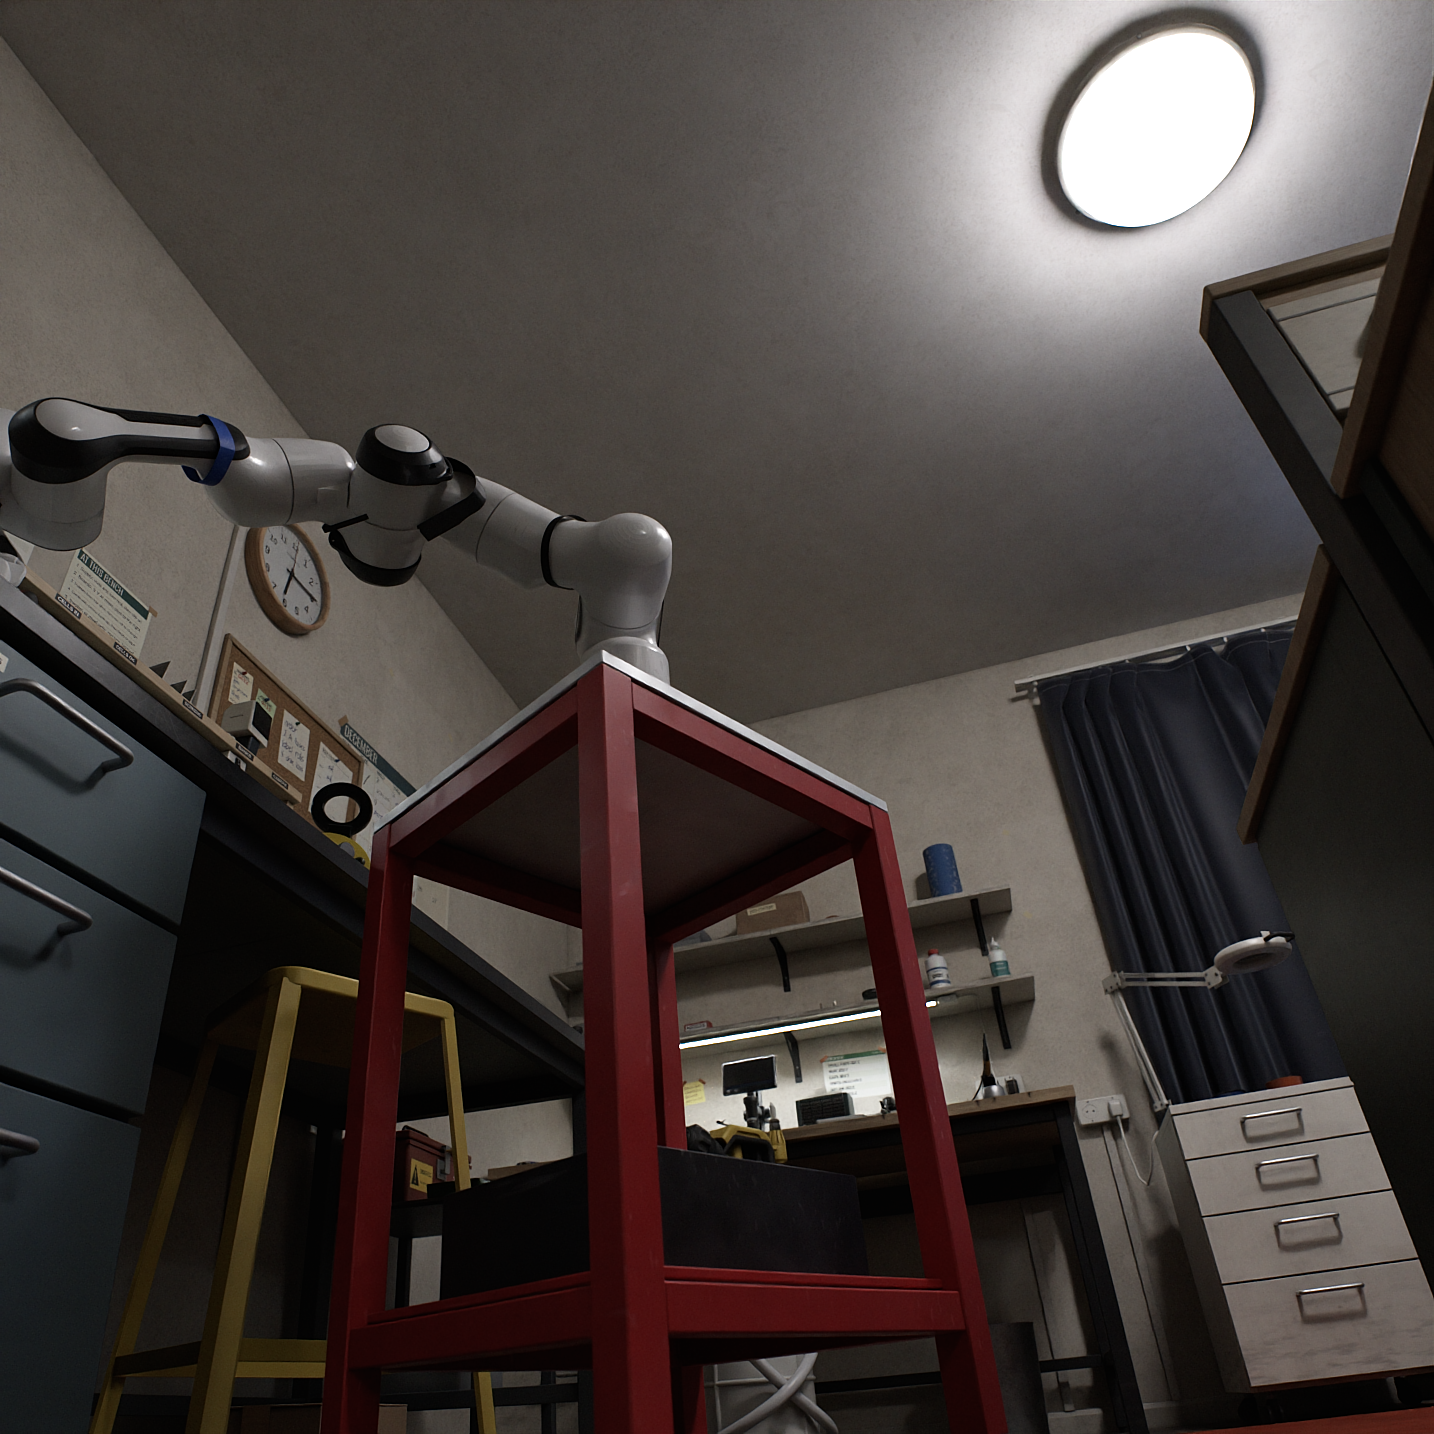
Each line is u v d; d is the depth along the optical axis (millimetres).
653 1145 727
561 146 2266
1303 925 1201
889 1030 1055
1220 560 3536
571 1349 1018
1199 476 3203
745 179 2353
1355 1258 2177
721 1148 2374
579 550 1302
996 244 2519
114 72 2064
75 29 1990
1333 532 863
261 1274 1960
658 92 2180
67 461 1043
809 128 2262
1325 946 1141
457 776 1073
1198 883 3157
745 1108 3192
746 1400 2062
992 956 3272
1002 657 3934
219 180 2272
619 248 2481
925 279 2593
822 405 2910
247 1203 1104
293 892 1262
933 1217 946
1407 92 2229
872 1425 2835
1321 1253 2203
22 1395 735
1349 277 975
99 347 2102
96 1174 851
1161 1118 2940
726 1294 715
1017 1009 3296
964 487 3198
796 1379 2041
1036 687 3754
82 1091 858
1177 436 3063
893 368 2816
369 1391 862
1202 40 2085
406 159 2266
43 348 1942
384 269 2485
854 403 2910
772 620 3681
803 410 2921
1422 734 811
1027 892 3480
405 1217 2172
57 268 2023
